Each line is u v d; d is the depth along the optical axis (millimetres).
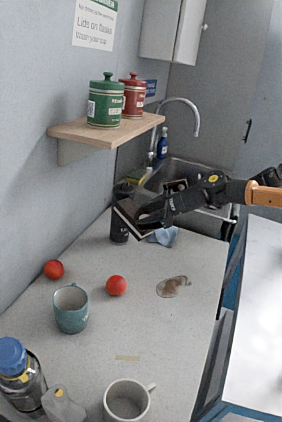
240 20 1041
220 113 1299
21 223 595
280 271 859
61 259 793
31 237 650
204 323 661
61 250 823
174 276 799
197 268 842
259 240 1007
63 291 593
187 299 726
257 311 698
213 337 1303
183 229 1021
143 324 639
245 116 1259
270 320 673
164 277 790
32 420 401
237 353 579
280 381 514
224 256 911
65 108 616
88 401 456
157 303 702
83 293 591
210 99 1283
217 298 741
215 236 1014
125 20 715
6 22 358
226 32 1093
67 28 505
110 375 512
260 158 2042
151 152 1260
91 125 607
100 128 604
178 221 1043
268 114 1859
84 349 556
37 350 532
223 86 1228
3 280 581
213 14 1070
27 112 499
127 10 701
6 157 486
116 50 737
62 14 470
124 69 832
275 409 455
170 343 600
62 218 774
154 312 675
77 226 883
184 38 841
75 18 509
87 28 564
